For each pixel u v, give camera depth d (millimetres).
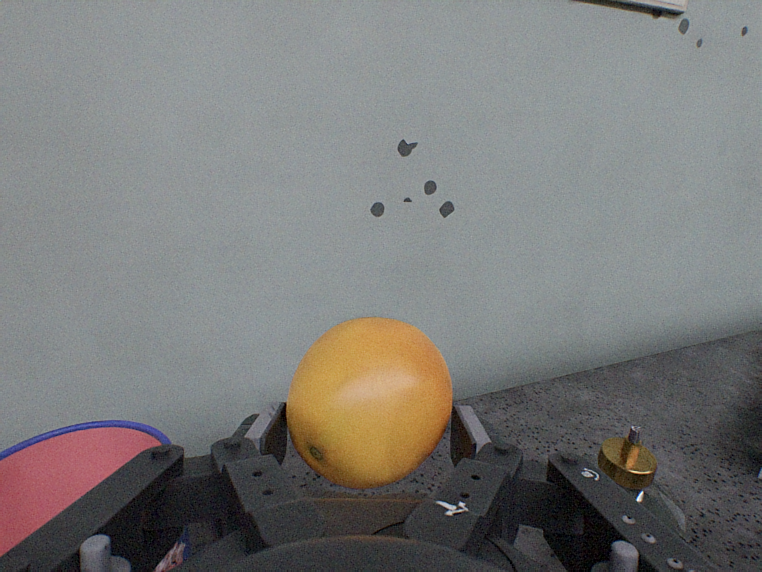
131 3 253
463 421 160
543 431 391
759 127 502
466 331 435
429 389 159
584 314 493
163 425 346
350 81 314
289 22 287
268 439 146
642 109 426
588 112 403
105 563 88
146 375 328
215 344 341
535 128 387
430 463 349
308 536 81
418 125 344
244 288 335
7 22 236
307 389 156
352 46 307
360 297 376
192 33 269
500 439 155
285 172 318
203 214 306
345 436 148
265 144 306
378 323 172
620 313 517
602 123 413
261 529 82
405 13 313
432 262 392
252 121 298
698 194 500
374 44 312
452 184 373
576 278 469
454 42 333
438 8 320
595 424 403
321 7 291
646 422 408
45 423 312
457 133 359
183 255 310
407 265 383
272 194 319
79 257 286
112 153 274
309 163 322
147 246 299
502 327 451
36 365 297
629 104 418
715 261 556
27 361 294
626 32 389
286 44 290
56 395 308
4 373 291
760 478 345
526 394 443
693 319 580
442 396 164
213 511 127
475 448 143
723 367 508
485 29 339
